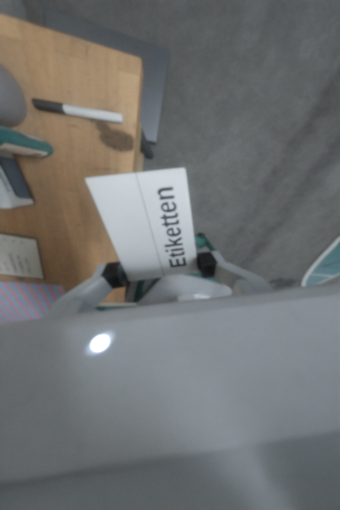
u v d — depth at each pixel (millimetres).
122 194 76
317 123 907
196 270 103
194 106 823
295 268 1801
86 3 605
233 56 718
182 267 101
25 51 210
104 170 311
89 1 603
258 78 770
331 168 1081
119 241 88
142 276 102
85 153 290
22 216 363
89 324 51
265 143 956
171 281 586
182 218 85
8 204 285
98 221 385
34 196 335
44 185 322
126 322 51
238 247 1520
